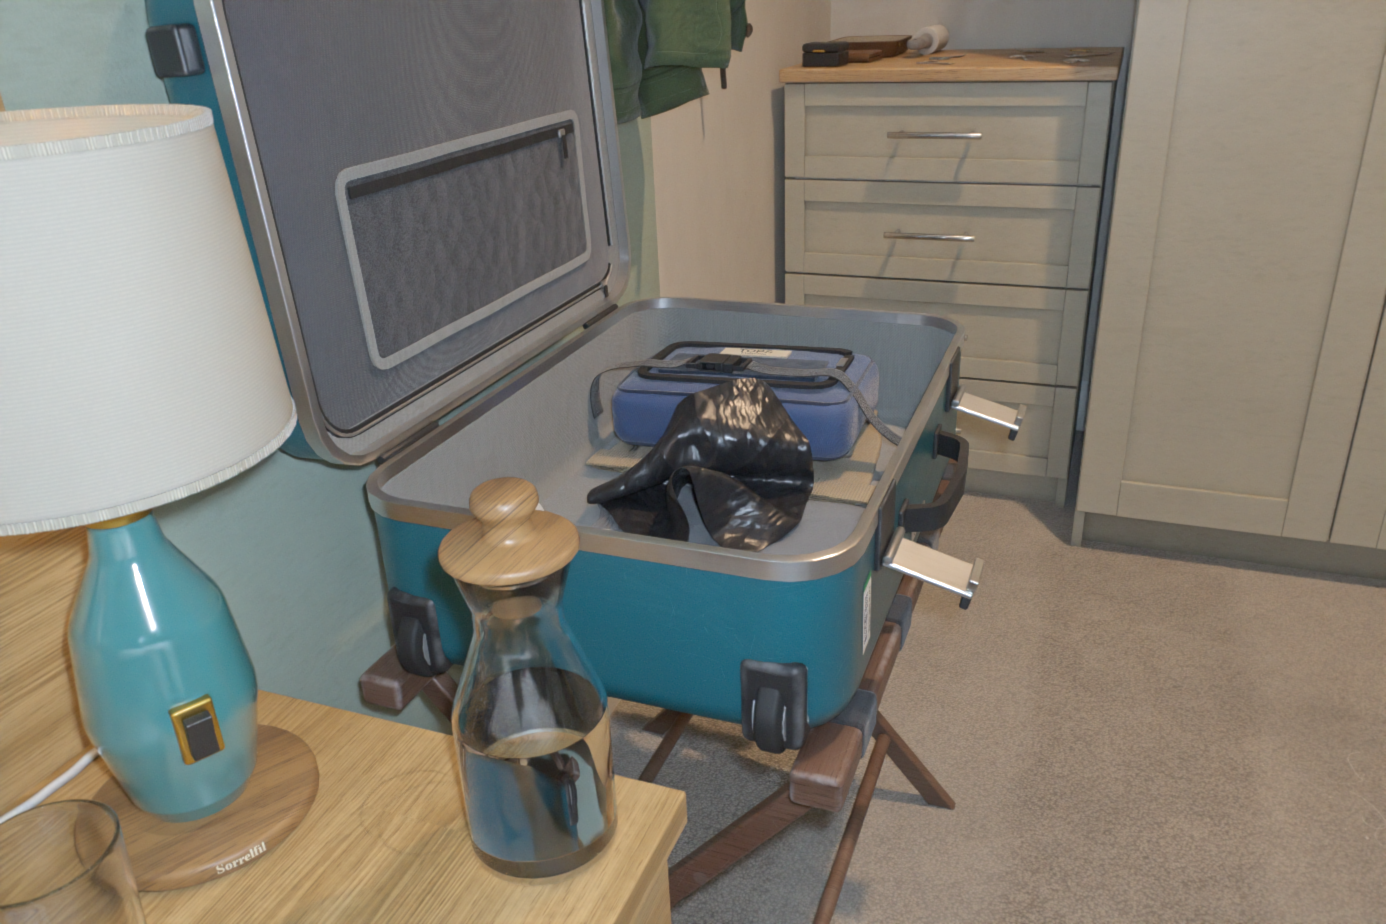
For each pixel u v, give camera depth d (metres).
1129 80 1.666
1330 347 1.713
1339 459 1.776
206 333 0.494
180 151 0.476
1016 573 1.946
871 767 1.339
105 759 0.594
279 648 0.939
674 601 0.753
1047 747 1.512
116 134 0.445
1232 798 1.407
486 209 1.009
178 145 0.474
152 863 0.597
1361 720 1.538
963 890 1.285
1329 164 1.620
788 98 2.023
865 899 1.278
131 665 0.564
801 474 1.057
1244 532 1.931
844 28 2.369
